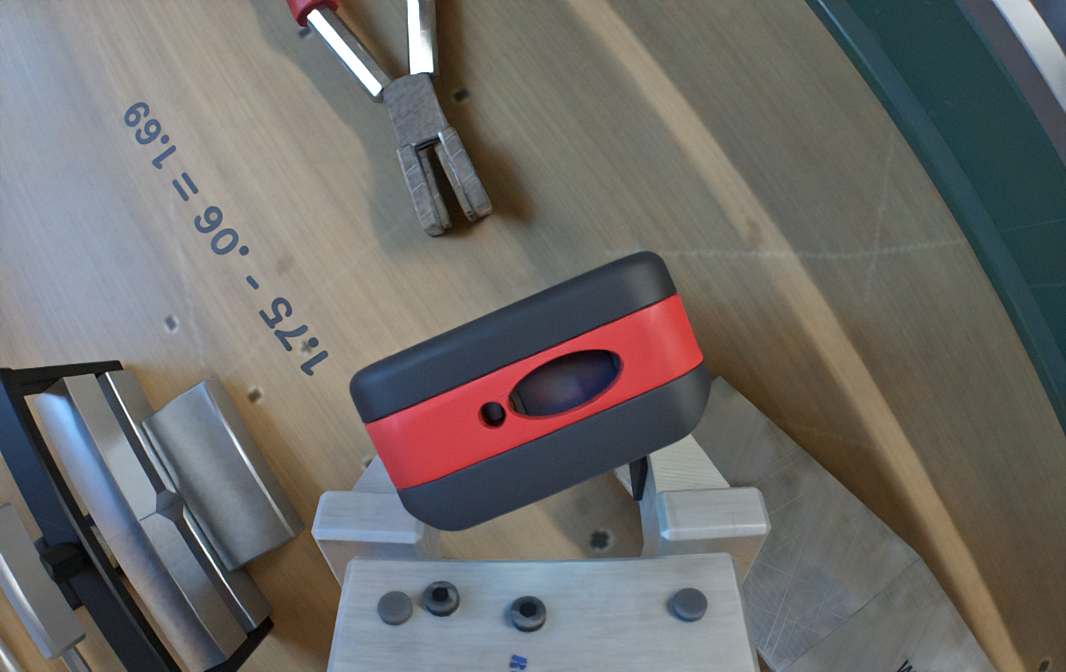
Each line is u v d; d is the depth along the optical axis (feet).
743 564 0.409
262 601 0.644
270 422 0.659
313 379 0.660
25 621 0.363
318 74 0.653
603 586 0.343
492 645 0.315
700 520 0.388
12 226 0.644
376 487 0.420
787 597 0.670
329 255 0.658
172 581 0.529
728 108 0.666
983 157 0.605
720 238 0.669
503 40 0.658
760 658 0.680
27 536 0.402
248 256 0.655
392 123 0.620
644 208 0.666
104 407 0.564
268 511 0.615
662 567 0.352
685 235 0.668
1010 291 0.654
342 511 0.390
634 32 0.662
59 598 0.400
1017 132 0.535
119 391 0.602
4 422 0.444
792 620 0.673
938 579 0.685
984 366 0.681
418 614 0.328
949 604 0.684
